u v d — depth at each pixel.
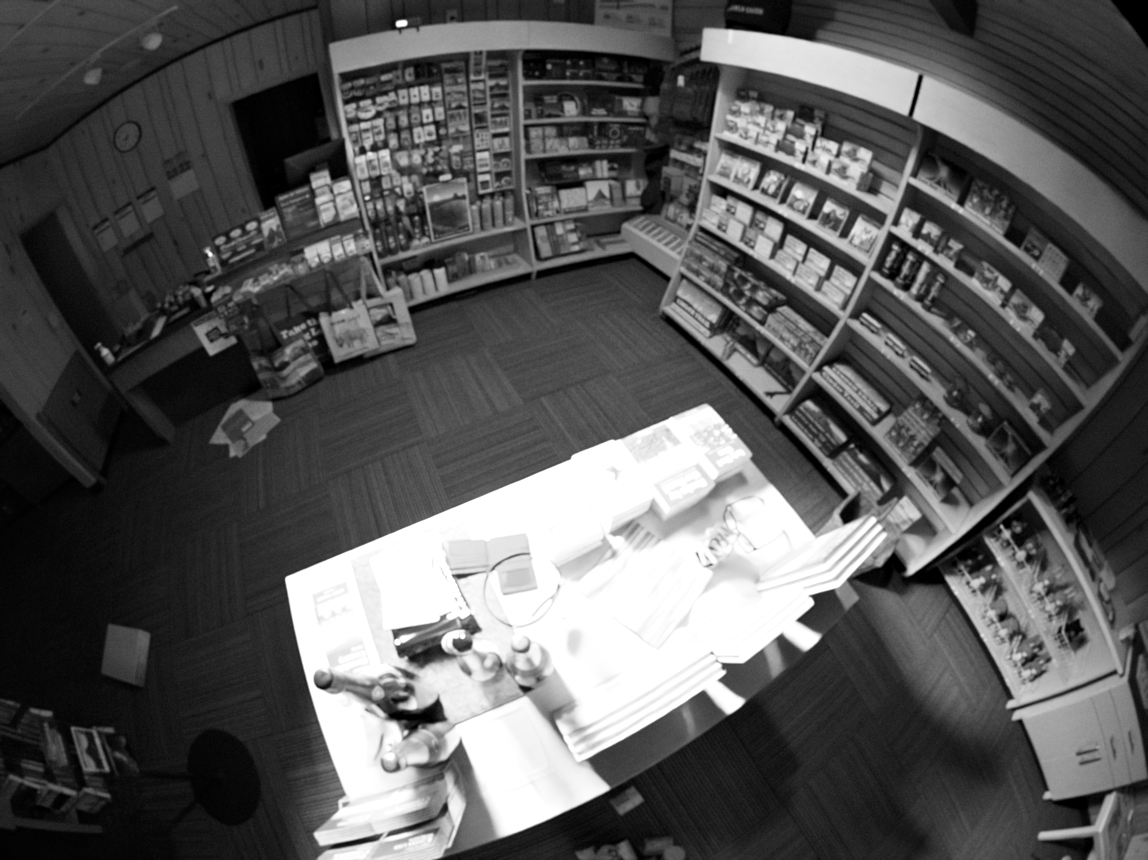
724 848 0.988
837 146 1.229
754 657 0.777
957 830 0.712
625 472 0.972
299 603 0.838
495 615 0.842
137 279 2.352
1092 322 0.480
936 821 0.800
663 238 3.252
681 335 2.749
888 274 1.329
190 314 1.691
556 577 0.905
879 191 1.267
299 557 1.726
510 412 2.284
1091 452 0.747
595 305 2.952
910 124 0.907
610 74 2.119
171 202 2.110
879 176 1.220
